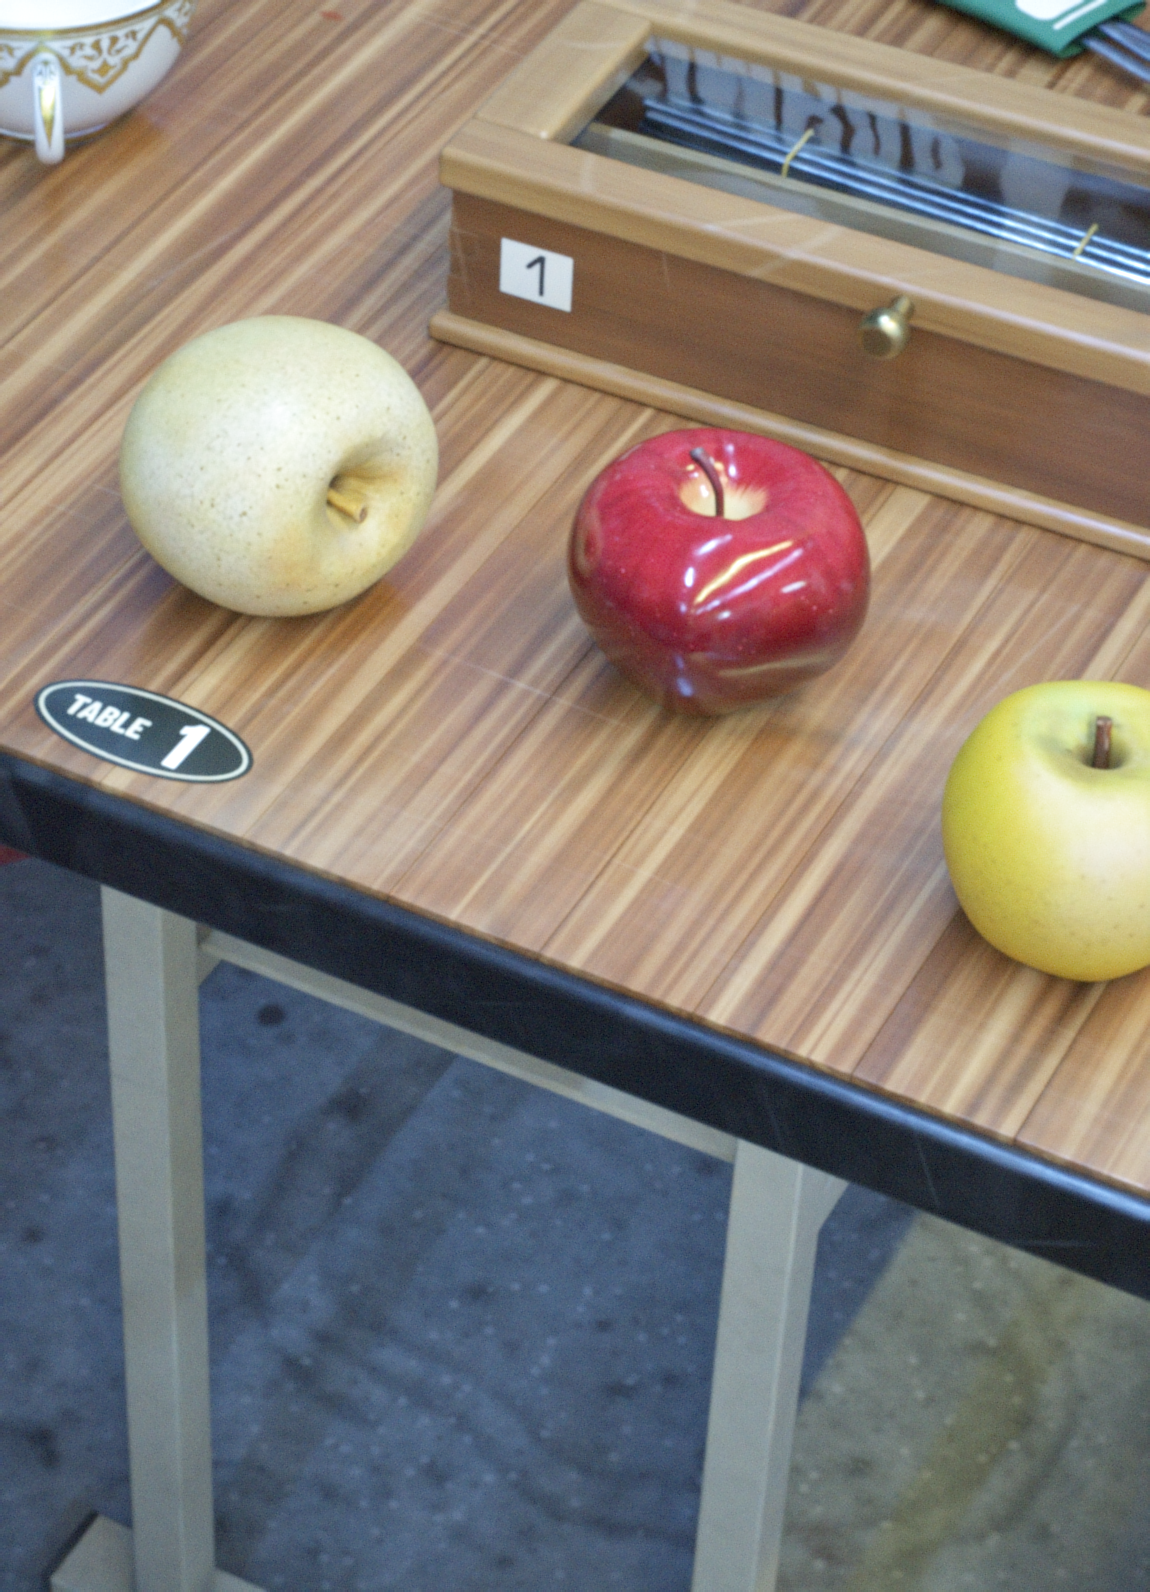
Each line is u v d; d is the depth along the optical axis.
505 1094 1.961
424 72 1.276
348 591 1.046
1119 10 1.299
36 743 1.025
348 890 0.989
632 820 1.012
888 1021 0.962
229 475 1.014
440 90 1.268
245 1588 1.700
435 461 1.054
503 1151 1.932
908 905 0.993
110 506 1.100
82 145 1.236
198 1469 1.636
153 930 1.418
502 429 1.134
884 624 1.075
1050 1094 0.945
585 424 1.138
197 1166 1.523
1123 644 1.073
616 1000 0.964
